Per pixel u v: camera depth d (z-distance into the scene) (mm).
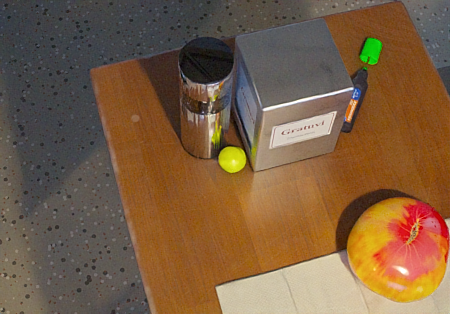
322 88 769
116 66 941
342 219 858
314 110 787
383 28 980
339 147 899
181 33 2276
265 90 765
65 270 1933
